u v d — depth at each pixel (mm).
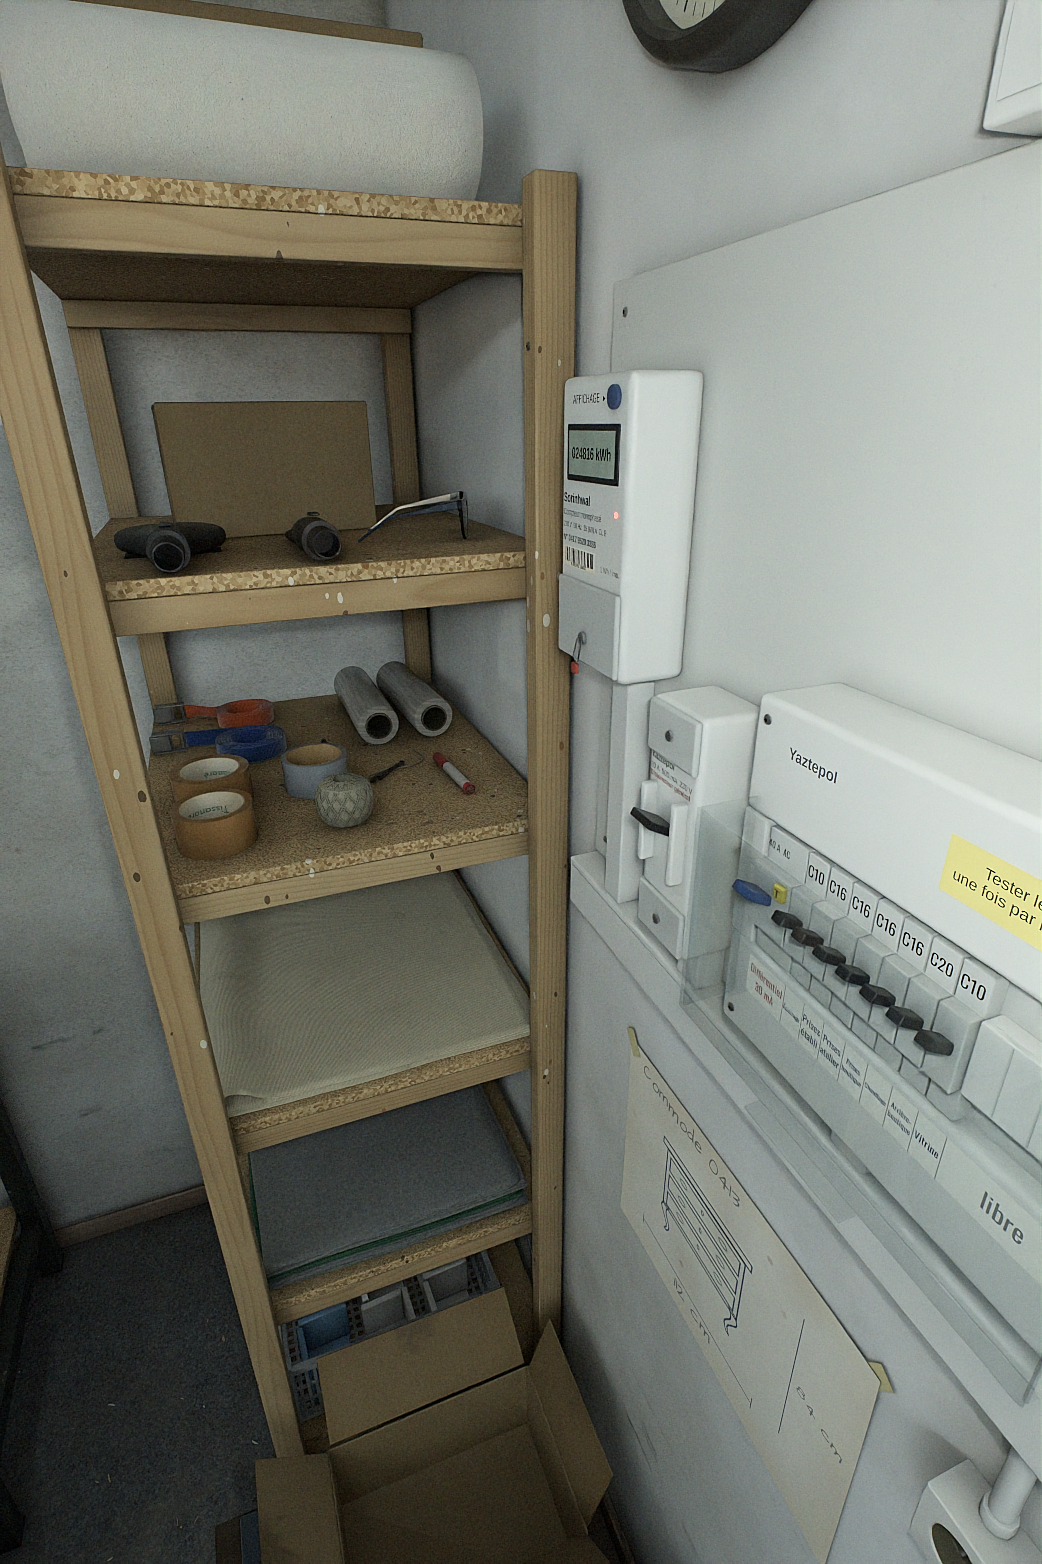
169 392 1277
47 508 679
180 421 953
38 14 626
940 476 409
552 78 751
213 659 1463
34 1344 1657
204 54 662
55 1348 1649
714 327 559
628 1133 1003
